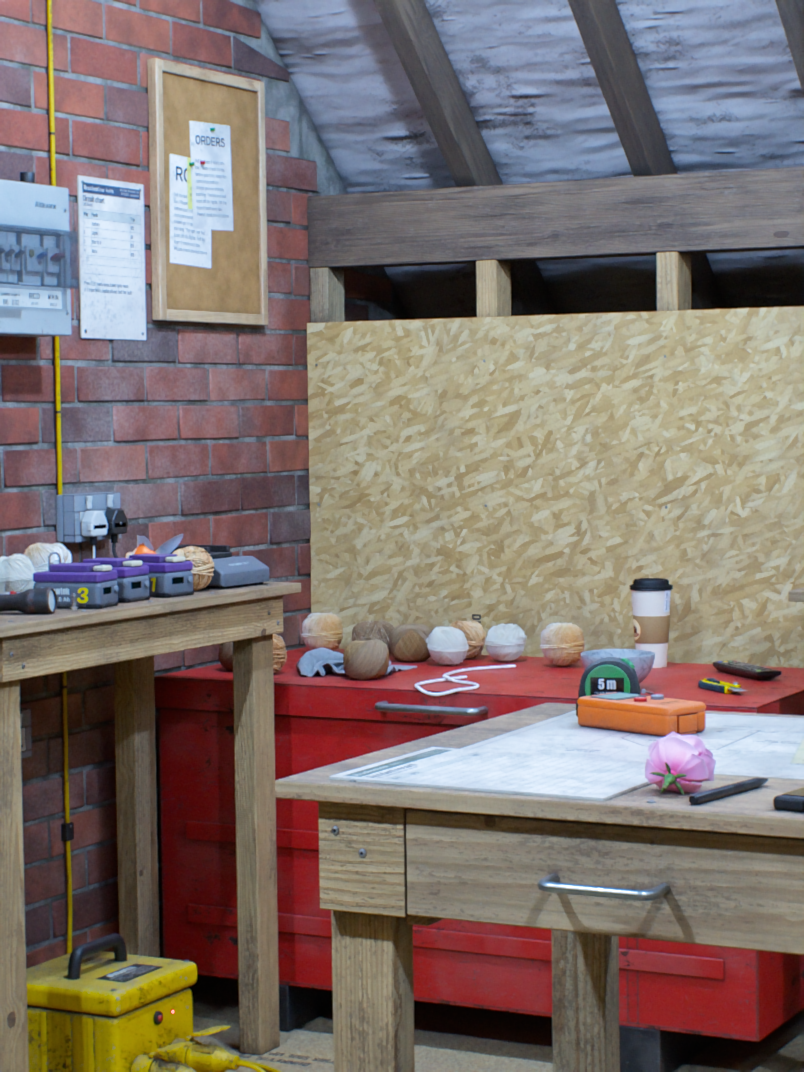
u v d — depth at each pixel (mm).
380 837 2257
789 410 4514
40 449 4181
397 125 4954
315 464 5017
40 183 4165
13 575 3914
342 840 2277
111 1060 3796
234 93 4712
